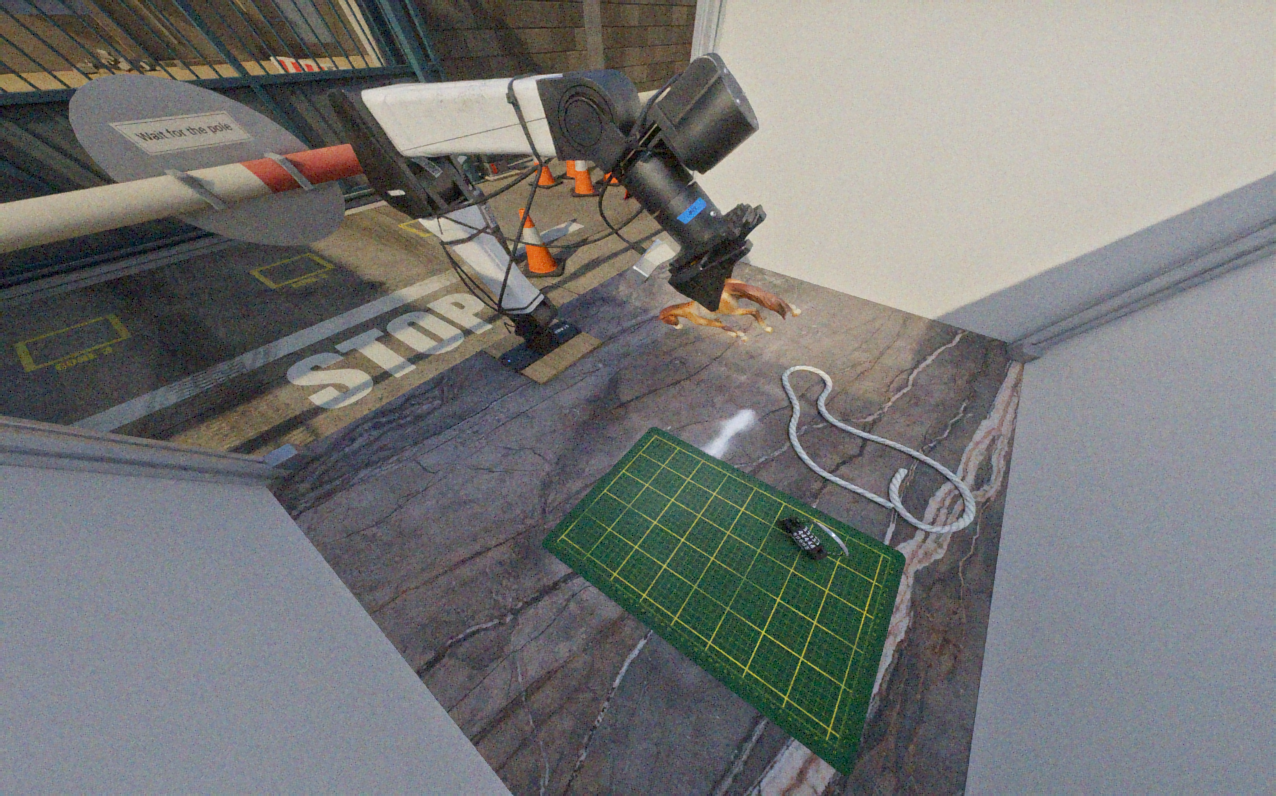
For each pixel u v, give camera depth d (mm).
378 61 2673
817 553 398
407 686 322
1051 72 412
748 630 367
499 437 532
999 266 602
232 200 717
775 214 754
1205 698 229
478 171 3586
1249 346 360
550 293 2056
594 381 615
